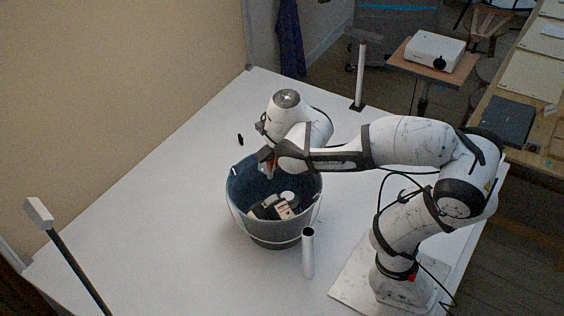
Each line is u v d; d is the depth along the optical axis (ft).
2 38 4.310
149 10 5.679
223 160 6.501
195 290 5.145
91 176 5.884
